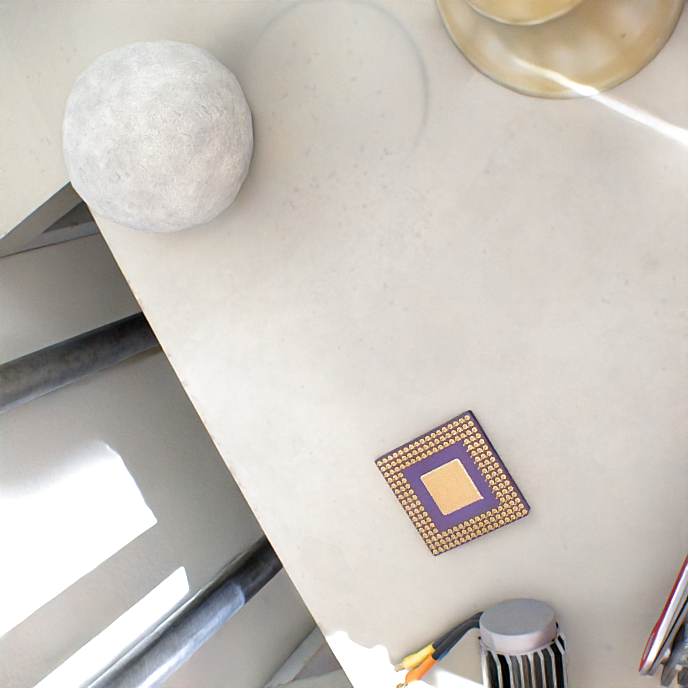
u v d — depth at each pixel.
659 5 0.246
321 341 0.334
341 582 0.360
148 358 0.482
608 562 0.310
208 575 0.449
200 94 0.276
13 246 0.413
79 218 0.447
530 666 0.298
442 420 0.323
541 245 0.291
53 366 0.368
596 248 0.284
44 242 0.439
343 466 0.345
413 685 0.360
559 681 0.308
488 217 0.296
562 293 0.292
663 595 0.304
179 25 0.324
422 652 0.342
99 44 0.340
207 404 0.364
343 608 0.364
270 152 0.322
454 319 0.310
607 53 0.253
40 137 0.364
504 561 0.327
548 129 0.280
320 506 0.354
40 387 0.361
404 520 0.340
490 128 0.287
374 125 0.303
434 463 0.326
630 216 0.276
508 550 0.325
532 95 0.276
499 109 0.284
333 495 0.350
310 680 0.419
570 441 0.304
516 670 0.304
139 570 0.413
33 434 0.395
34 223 0.395
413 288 0.314
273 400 0.350
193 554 0.447
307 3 0.301
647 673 0.295
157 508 0.440
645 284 0.280
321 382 0.339
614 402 0.294
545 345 0.299
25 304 0.423
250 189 0.330
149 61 0.275
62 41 0.347
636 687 0.318
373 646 0.363
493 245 0.298
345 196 0.315
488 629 0.310
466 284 0.305
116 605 0.392
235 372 0.354
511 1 0.220
